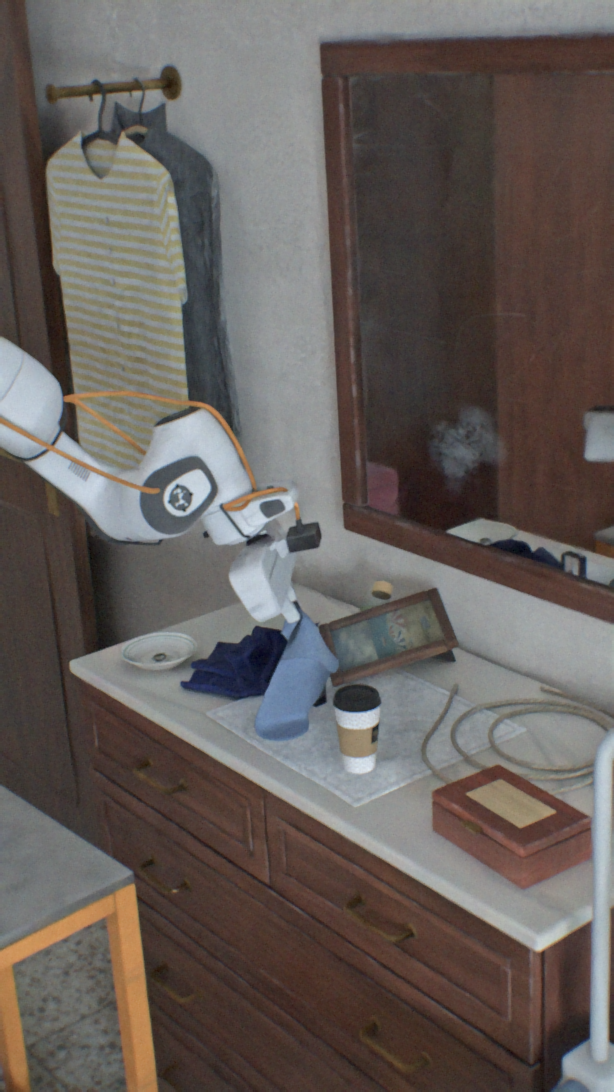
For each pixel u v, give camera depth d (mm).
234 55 2398
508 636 2236
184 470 1827
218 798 2086
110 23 2660
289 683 2039
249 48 2363
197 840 2174
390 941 1772
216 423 1884
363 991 1911
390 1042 1891
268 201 2427
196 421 1860
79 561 3030
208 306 2506
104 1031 2838
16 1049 2310
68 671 3182
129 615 3198
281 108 2338
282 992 2077
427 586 2359
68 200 2631
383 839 1792
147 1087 1984
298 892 1977
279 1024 2117
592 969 1553
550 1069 1685
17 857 1928
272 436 2593
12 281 2911
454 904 1703
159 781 2219
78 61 2779
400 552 2392
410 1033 1848
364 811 1857
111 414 2709
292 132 2332
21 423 1712
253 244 2491
